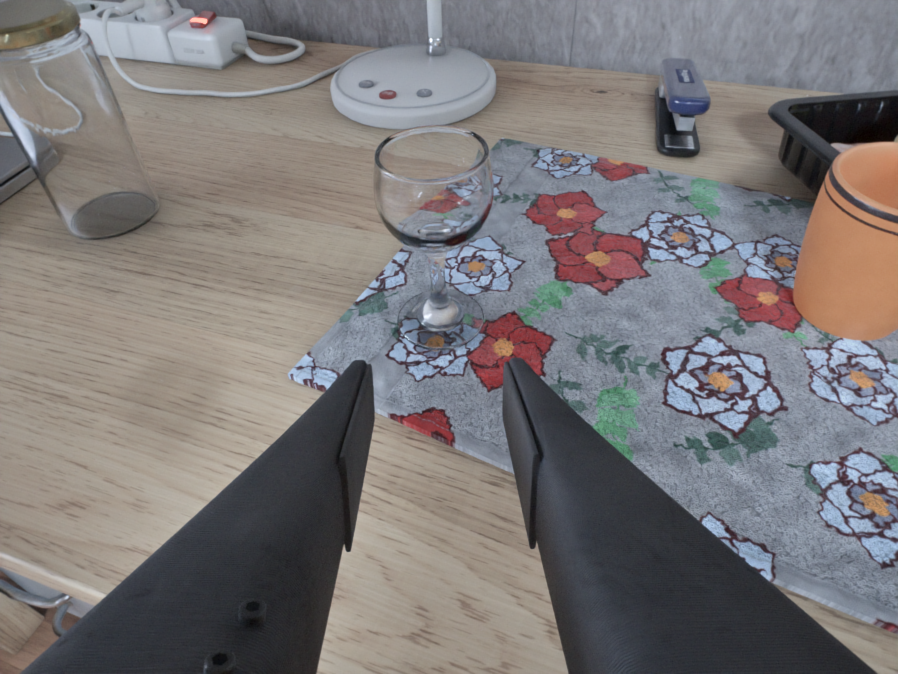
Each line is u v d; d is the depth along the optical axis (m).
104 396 0.340
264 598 0.068
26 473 0.307
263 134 0.553
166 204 0.477
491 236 0.423
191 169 0.514
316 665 0.080
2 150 0.512
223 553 0.075
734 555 0.075
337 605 0.255
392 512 0.284
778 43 0.576
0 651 0.947
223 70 0.661
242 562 0.074
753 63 0.594
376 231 0.441
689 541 0.076
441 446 0.308
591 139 0.523
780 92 0.572
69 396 0.341
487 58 0.679
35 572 0.272
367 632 0.247
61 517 0.289
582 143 0.519
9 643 0.924
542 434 0.106
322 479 0.094
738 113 0.546
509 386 0.132
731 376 0.328
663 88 0.551
